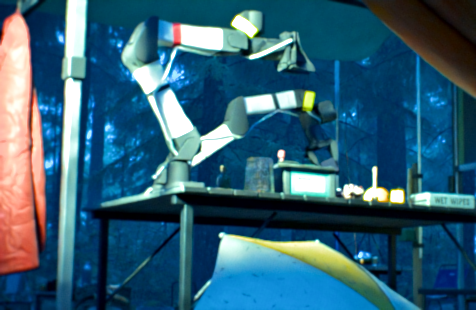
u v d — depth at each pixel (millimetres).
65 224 1985
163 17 4831
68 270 1976
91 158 31988
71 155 2012
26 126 2221
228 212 2787
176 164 2318
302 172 2504
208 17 4916
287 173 2479
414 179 5837
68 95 2032
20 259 2146
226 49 2420
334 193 2542
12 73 2251
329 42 5361
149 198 2401
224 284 1748
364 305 1767
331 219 3009
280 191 2477
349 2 5048
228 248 1859
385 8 1883
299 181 2495
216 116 17881
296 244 2036
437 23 1852
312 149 3072
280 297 1719
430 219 2711
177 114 2340
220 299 1697
